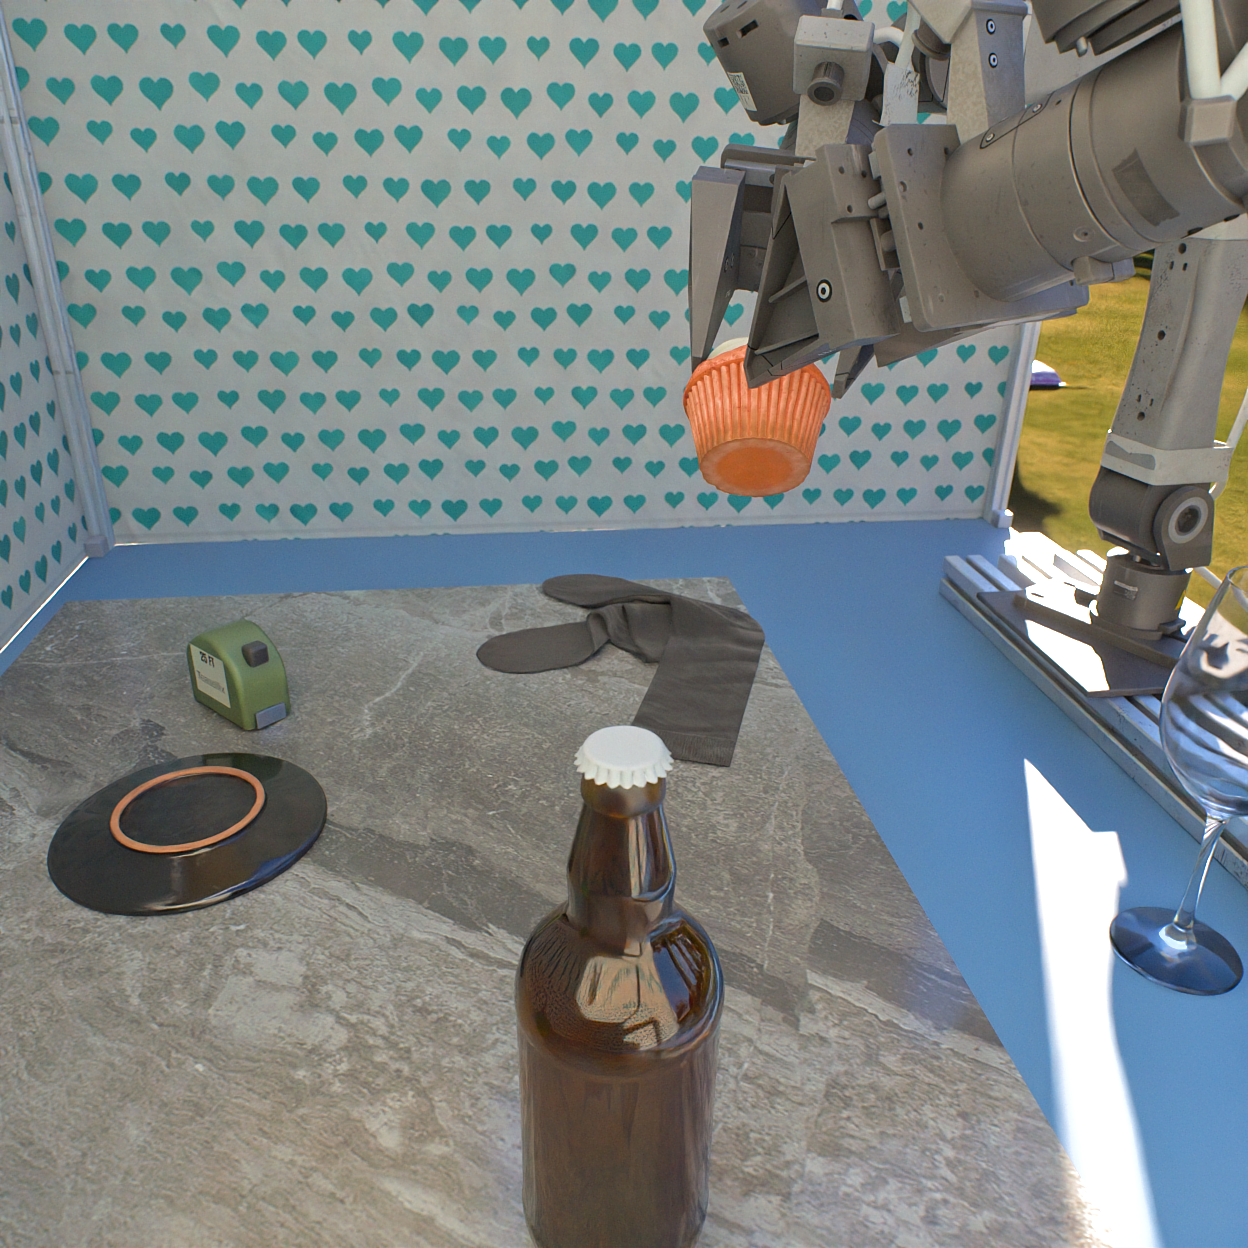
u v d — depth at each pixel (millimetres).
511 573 1076
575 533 1189
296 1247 416
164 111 959
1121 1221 436
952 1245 423
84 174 972
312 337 1065
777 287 428
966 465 1233
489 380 1109
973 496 1252
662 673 869
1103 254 347
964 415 1205
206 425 1088
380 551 1125
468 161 1014
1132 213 325
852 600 1029
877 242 380
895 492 1235
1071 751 778
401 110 987
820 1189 444
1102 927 602
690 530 1206
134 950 566
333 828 669
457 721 795
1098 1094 495
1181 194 312
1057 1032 529
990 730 803
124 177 978
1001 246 361
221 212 1003
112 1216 427
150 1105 476
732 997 543
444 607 988
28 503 960
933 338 474
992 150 355
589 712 812
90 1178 442
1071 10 307
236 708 769
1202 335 724
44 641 906
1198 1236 431
